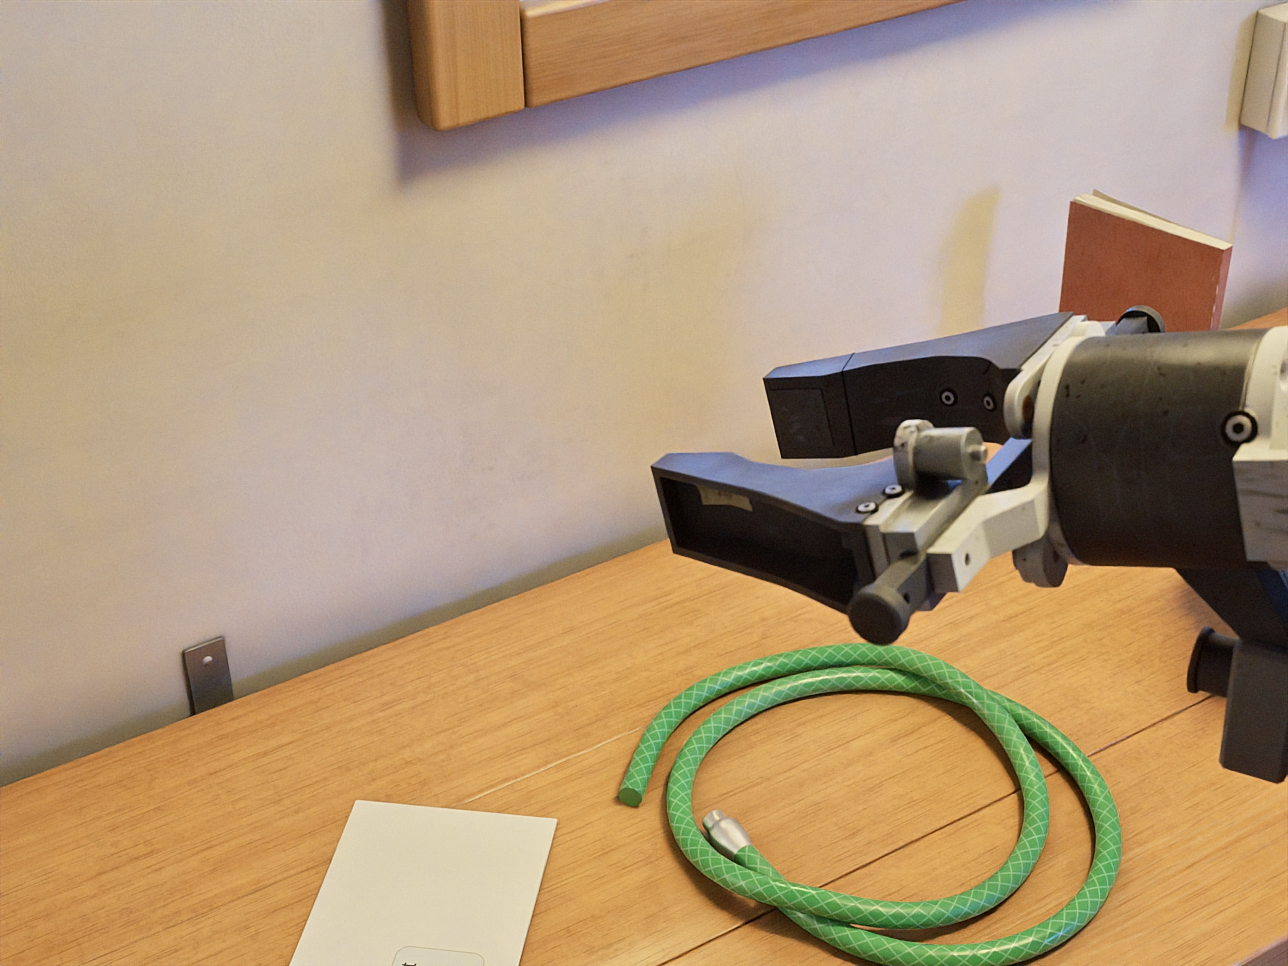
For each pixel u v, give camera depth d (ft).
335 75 3.116
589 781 3.325
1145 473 1.384
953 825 3.219
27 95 2.859
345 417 3.450
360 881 3.123
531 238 3.484
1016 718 3.396
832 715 3.462
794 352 3.987
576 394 3.720
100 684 3.439
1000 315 4.282
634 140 3.504
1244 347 1.378
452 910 3.065
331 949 3.000
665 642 3.650
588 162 3.472
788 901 2.980
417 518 3.653
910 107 3.834
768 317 3.899
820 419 1.734
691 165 3.603
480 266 3.452
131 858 3.186
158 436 3.260
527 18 3.166
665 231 3.646
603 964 2.973
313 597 3.608
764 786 3.307
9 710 3.361
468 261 3.433
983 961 2.921
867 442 1.735
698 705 3.459
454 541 3.730
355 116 3.172
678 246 3.681
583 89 3.289
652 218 3.613
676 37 3.342
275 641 3.609
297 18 3.033
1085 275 3.983
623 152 3.503
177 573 3.415
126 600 3.384
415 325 3.437
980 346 1.680
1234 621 1.448
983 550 1.391
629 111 3.467
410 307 3.413
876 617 1.309
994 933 3.013
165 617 3.446
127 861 3.180
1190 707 3.468
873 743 3.396
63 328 3.070
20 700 3.363
